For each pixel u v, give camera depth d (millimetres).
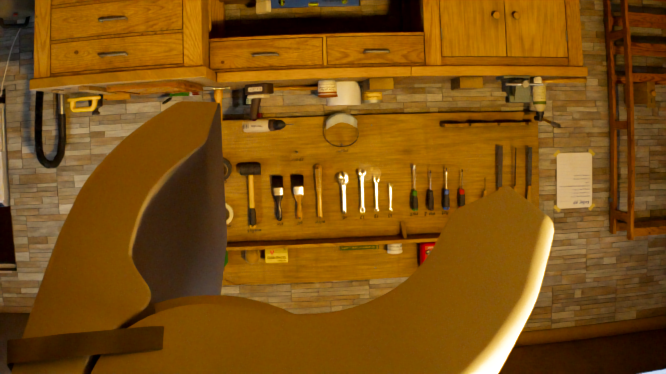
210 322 119
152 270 151
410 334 120
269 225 3250
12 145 3163
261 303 138
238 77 2638
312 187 3247
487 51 2711
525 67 2709
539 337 3442
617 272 3438
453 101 3290
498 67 2701
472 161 3286
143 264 142
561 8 2714
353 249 3158
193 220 172
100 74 2298
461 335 121
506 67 2703
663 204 3422
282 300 3329
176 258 169
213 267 196
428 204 3244
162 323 117
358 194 3264
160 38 2318
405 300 126
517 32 2711
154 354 112
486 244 145
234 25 3184
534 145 3299
